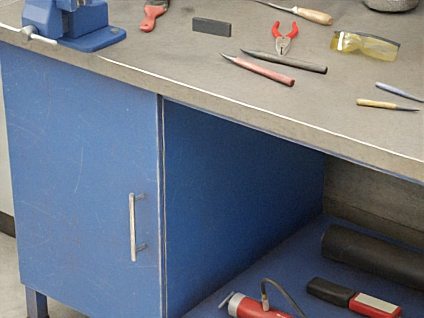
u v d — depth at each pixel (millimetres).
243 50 2366
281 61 2326
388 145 2015
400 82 2261
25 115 2645
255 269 2866
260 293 2772
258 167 2773
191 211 2588
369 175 3196
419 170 1974
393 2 2569
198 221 2624
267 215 2880
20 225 2820
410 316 2696
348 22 2553
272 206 2887
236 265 2826
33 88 2590
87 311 2785
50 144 2629
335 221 3080
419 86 2245
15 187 2773
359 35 2483
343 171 3248
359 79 2272
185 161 2509
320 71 2286
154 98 2364
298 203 2996
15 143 2707
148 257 2568
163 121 2399
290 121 2110
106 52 2379
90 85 2469
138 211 2529
